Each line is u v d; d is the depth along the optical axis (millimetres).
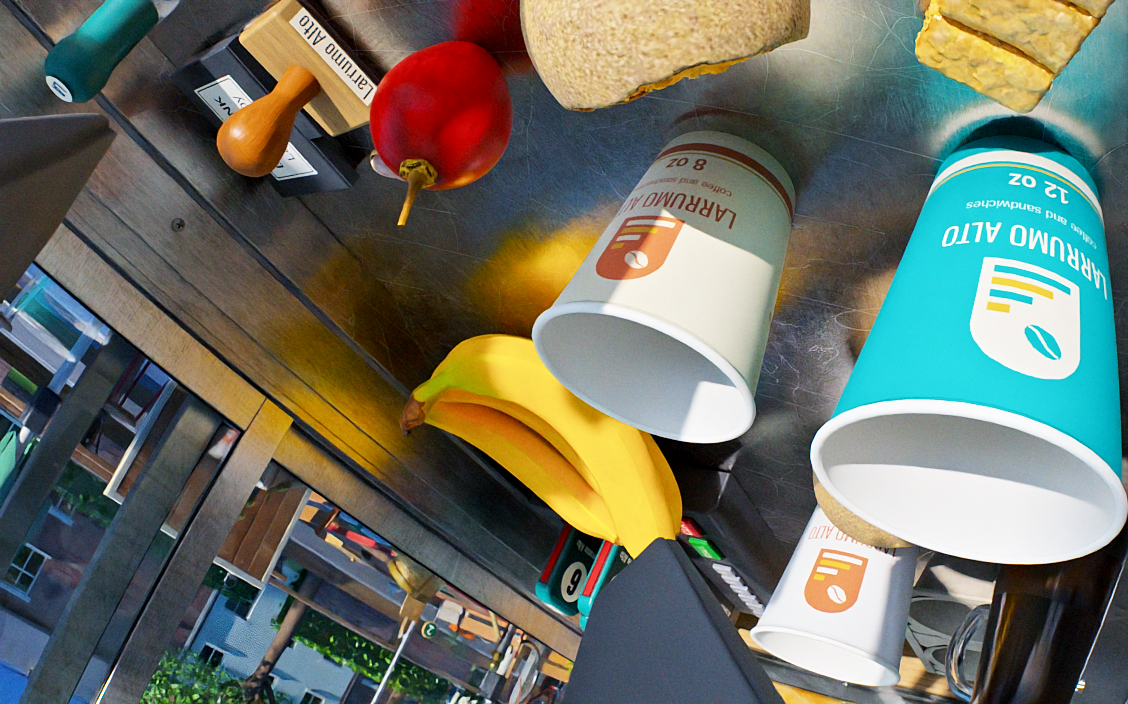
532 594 690
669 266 247
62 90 304
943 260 206
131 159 388
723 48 172
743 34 171
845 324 349
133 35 319
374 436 539
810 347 376
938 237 215
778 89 255
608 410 303
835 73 239
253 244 447
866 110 245
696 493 546
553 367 291
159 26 365
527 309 467
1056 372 172
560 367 295
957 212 216
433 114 263
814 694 777
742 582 632
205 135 414
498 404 511
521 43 286
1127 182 215
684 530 569
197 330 432
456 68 267
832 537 428
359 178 419
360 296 511
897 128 246
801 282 338
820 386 402
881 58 225
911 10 206
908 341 194
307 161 392
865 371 203
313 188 414
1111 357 185
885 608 400
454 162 274
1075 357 175
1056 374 171
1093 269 195
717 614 79
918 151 249
